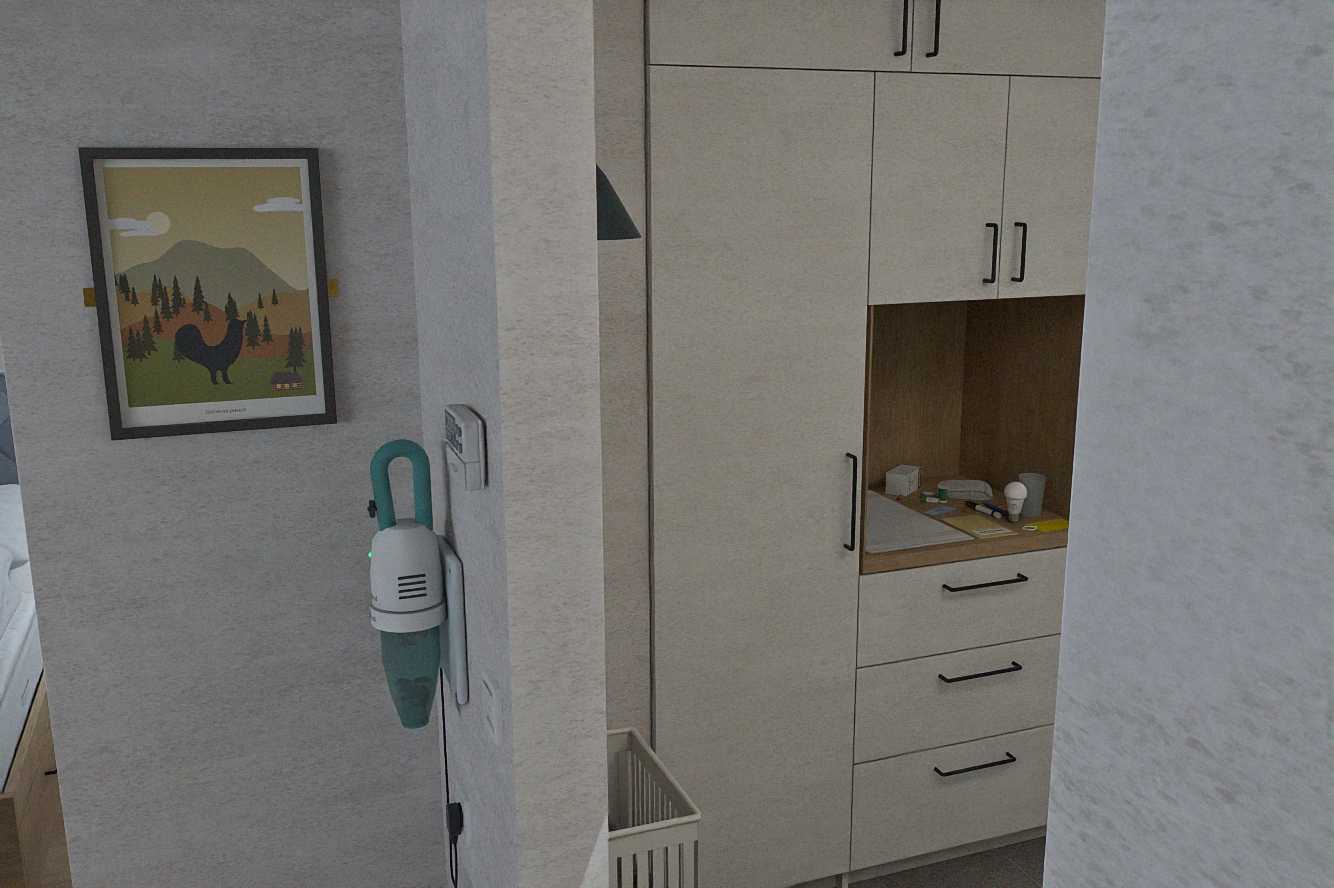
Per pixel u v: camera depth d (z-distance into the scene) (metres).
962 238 2.723
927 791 3.025
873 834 2.990
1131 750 0.437
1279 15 0.351
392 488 1.982
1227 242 0.376
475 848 1.837
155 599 1.882
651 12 2.356
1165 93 0.395
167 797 1.953
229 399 1.853
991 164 2.710
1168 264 0.400
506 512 1.431
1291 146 0.351
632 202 2.444
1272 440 0.366
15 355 1.740
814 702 2.842
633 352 2.513
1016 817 3.153
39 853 3.057
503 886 1.642
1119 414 0.428
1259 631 0.377
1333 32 0.334
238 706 1.964
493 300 1.386
